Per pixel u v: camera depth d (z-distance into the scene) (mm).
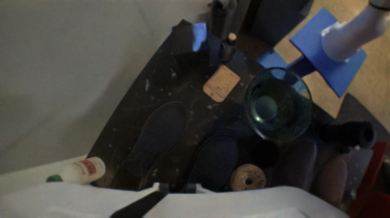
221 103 381
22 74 178
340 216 57
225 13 620
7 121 182
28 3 137
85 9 221
